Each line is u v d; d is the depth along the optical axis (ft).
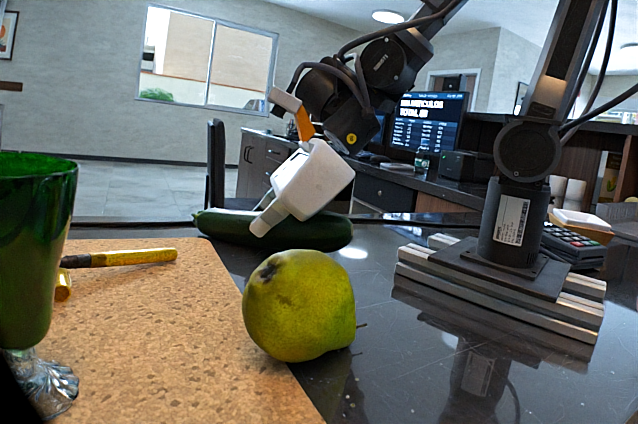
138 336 0.714
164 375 0.621
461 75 6.823
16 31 12.558
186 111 17.417
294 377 0.690
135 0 15.170
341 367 0.766
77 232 1.203
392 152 8.640
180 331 0.765
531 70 19.260
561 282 1.150
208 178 5.733
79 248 1.055
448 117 5.809
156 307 0.837
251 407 0.591
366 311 1.030
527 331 1.039
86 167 13.732
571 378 0.822
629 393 0.773
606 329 1.102
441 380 0.769
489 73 17.672
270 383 0.661
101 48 14.770
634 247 2.366
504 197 1.196
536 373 0.832
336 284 0.716
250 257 1.284
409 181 4.555
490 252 1.227
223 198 5.349
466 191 3.978
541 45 19.113
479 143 6.604
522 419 0.670
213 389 0.615
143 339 0.708
